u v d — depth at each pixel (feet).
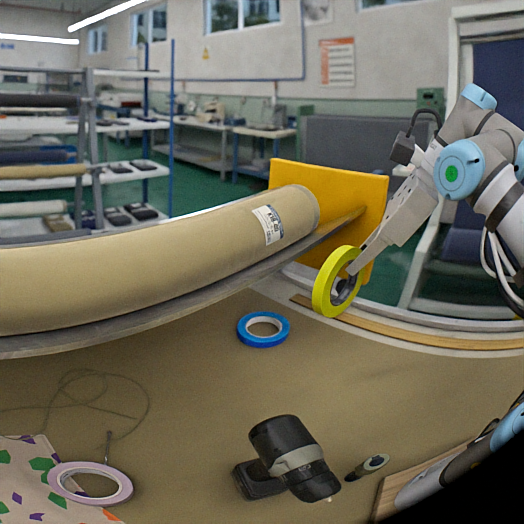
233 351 1.513
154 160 18.354
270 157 14.895
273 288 2.292
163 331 1.775
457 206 3.605
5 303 0.872
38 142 18.522
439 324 1.097
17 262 1.044
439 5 8.881
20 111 17.434
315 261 2.197
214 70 18.882
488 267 0.562
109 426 0.798
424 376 0.674
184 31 21.625
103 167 6.079
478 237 2.781
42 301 0.951
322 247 2.178
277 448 0.355
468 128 0.989
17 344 0.749
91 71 6.615
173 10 22.890
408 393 0.600
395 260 5.666
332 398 0.853
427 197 1.000
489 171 0.637
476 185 0.658
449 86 4.505
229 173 15.576
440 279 4.154
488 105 0.950
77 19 39.866
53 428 0.696
